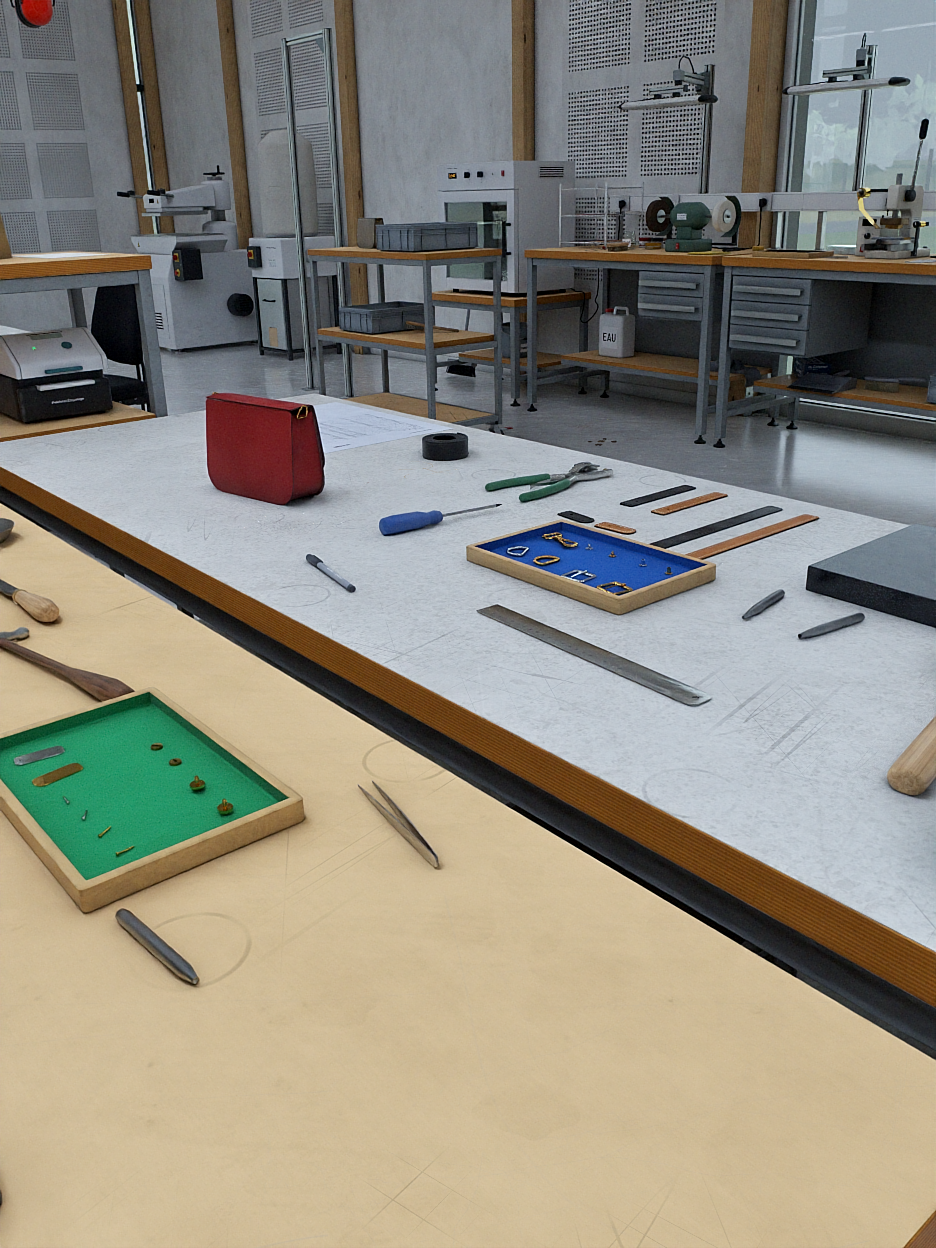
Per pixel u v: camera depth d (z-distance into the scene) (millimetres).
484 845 749
